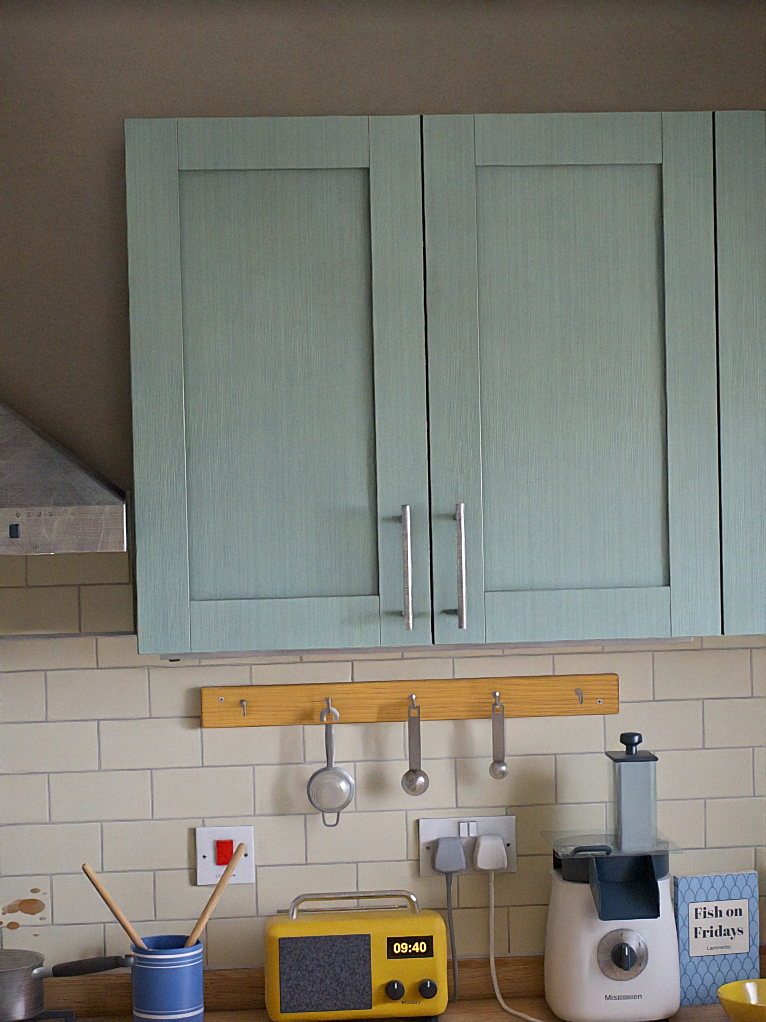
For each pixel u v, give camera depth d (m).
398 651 3.553
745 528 3.540
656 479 3.534
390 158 3.473
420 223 3.480
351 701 3.794
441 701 3.807
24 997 3.575
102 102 3.752
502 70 3.804
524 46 3.806
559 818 3.852
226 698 3.777
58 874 3.785
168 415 3.459
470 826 3.824
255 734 3.803
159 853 3.798
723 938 3.778
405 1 3.787
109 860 3.791
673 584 3.534
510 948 3.853
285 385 3.480
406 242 3.479
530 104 3.810
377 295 3.479
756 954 3.791
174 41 3.758
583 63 3.815
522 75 3.808
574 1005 3.650
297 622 3.488
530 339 3.509
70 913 3.789
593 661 3.846
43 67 3.742
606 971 3.640
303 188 3.471
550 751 3.846
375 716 3.798
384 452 3.489
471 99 3.802
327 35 3.778
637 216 3.516
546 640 3.521
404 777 3.781
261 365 3.476
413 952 3.679
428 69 3.794
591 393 3.520
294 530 3.490
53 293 3.757
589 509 3.527
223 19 3.763
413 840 3.832
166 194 3.447
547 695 3.821
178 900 3.803
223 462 3.477
